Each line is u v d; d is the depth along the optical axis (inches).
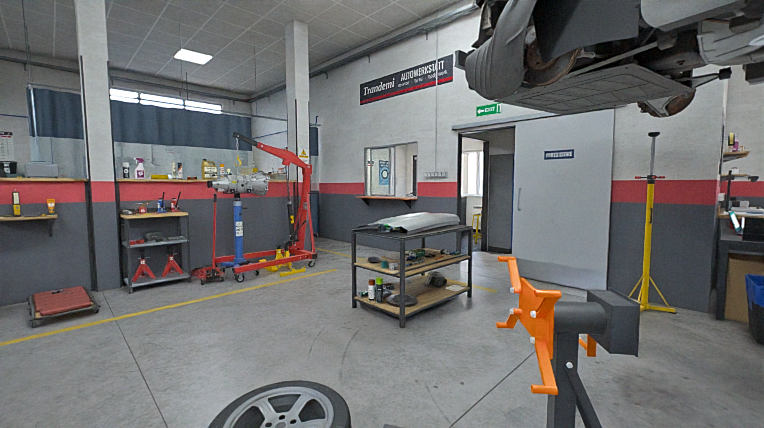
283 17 216.47
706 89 126.22
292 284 166.38
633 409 74.16
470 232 144.39
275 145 367.53
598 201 151.01
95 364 93.04
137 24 226.54
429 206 221.29
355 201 275.25
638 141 141.32
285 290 156.99
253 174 186.19
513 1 59.57
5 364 93.43
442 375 87.08
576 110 101.73
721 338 108.32
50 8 206.61
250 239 208.51
